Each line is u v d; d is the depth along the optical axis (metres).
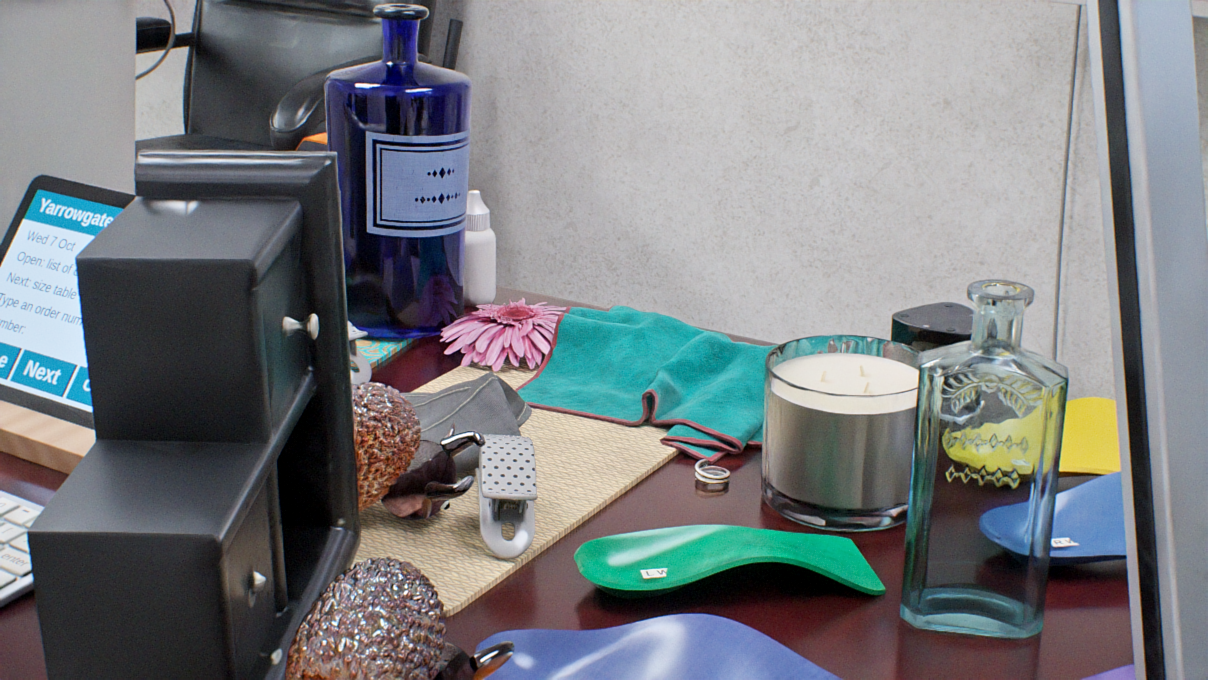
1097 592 1.003
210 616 0.818
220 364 0.876
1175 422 0.602
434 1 3.133
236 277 0.858
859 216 2.979
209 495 0.839
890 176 2.929
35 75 1.316
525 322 1.319
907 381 1.090
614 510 1.094
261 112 3.258
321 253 0.955
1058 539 1.046
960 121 2.839
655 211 3.180
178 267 0.857
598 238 3.260
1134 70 0.592
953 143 2.856
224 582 0.817
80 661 0.832
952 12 2.792
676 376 1.236
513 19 3.211
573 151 3.231
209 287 0.860
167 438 0.893
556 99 3.216
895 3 2.835
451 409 1.162
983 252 2.886
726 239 3.123
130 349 0.876
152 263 0.858
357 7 3.136
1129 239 0.603
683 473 1.145
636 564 1.017
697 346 1.246
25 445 1.151
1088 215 2.779
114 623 0.823
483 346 1.300
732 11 2.985
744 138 3.045
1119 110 0.599
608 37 3.122
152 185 0.946
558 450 1.167
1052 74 2.741
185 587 0.813
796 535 1.050
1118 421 0.623
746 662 0.881
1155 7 0.592
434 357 1.333
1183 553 0.606
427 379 1.292
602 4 3.108
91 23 1.341
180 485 0.849
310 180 0.940
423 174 1.312
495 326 1.319
